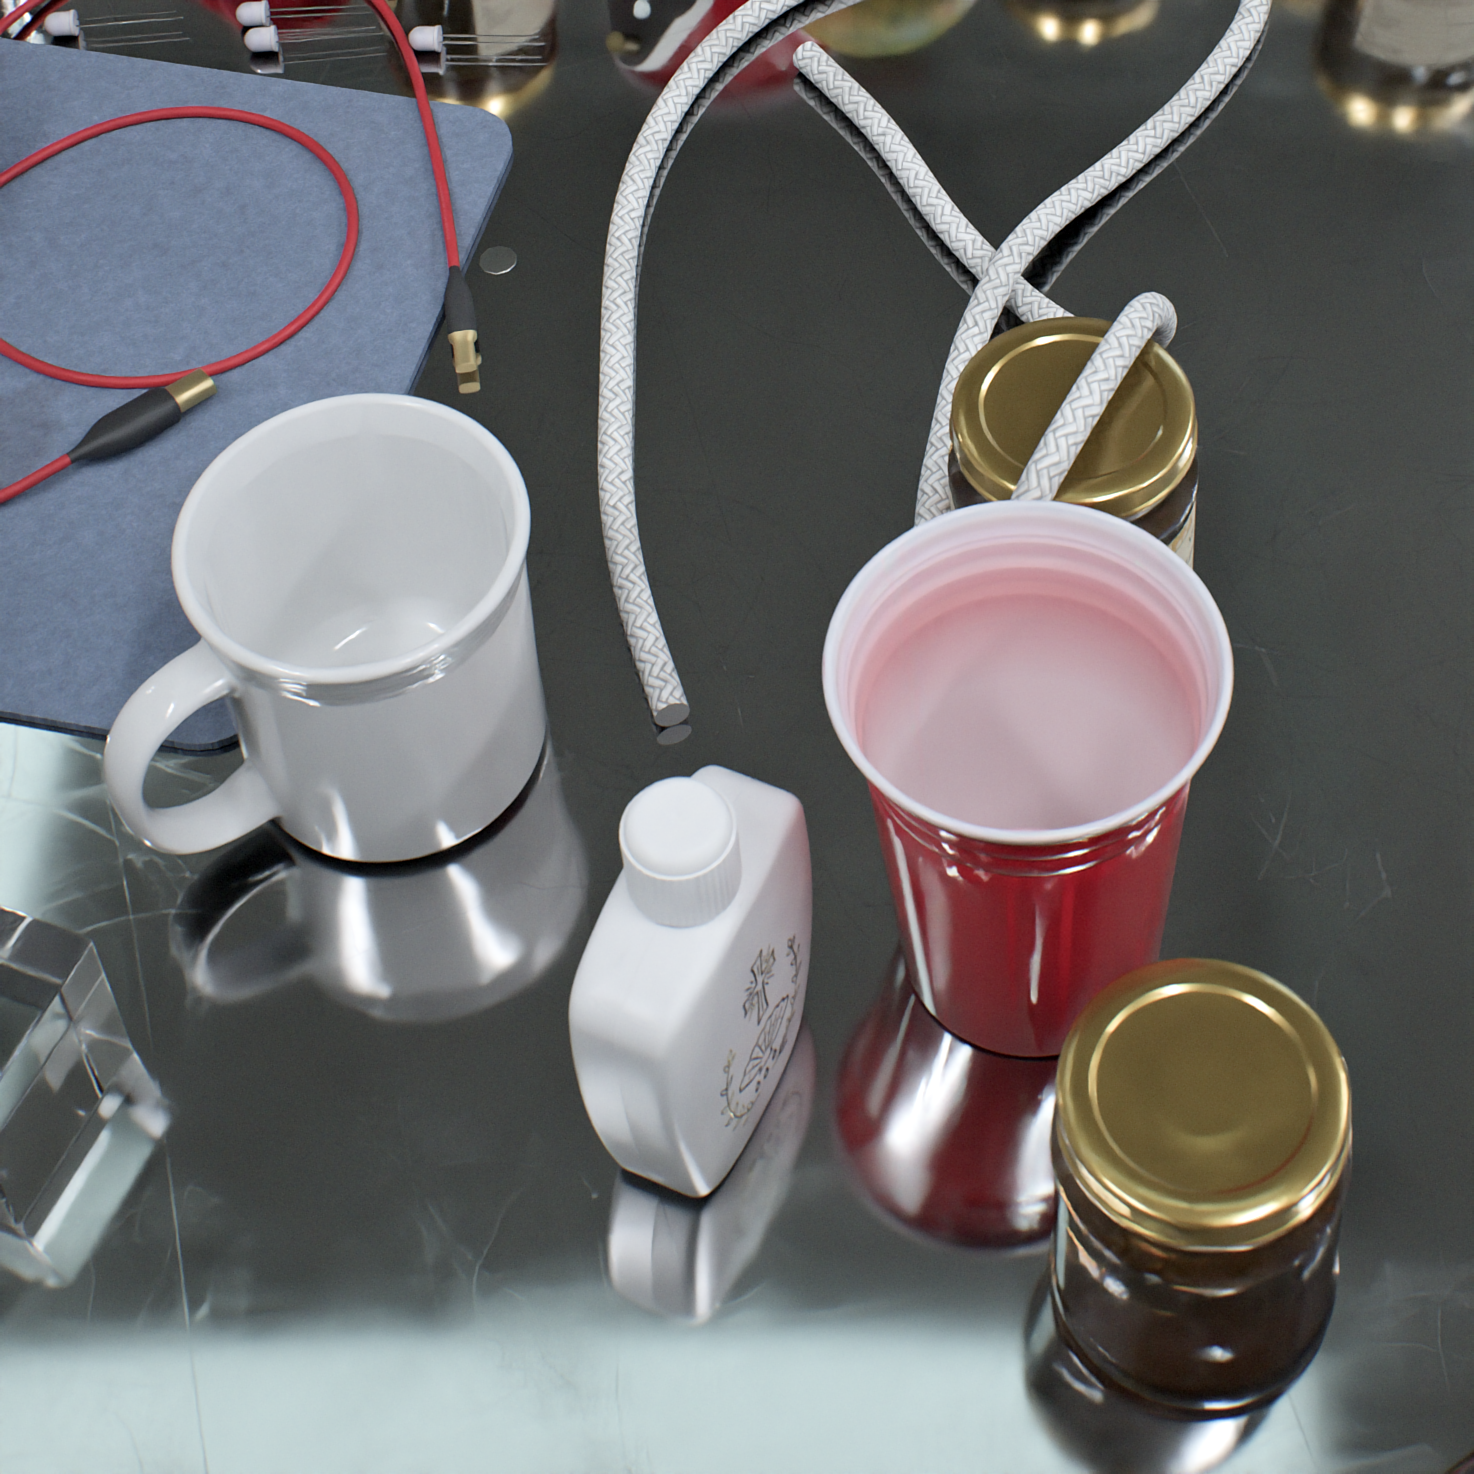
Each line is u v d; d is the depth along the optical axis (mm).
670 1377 776
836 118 1061
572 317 1006
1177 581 783
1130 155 1030
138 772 824
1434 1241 791
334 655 911
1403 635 911
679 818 739
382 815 854
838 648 772
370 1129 822
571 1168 812
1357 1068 822
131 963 857
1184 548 879
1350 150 1041
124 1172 818
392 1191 811
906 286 1009
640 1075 748
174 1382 781
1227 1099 724
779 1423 767
